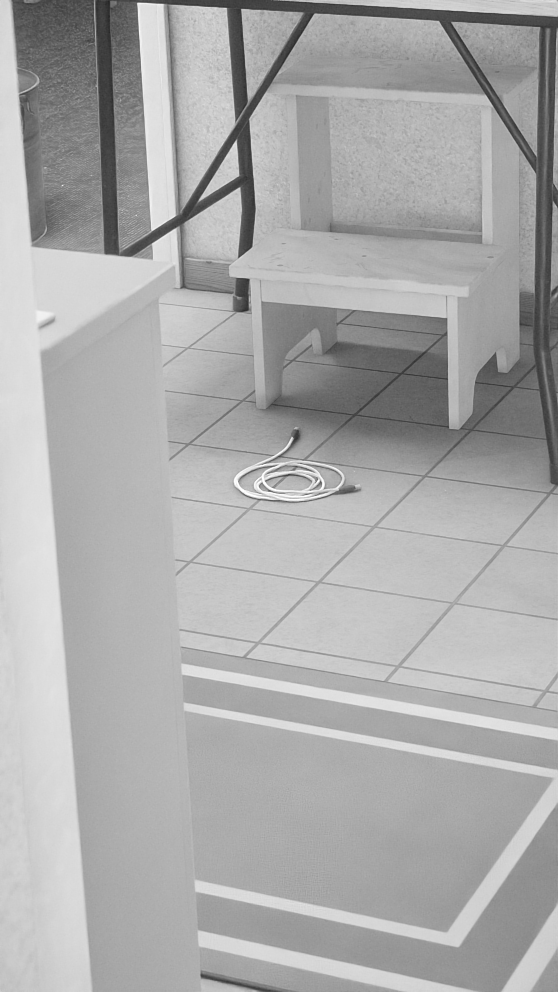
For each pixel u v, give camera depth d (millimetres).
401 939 2716
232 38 4365
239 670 3305
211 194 4366
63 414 1993
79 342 1980
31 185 5015
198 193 4239
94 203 5284
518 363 4318
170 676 2234
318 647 3368
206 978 2672
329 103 4496
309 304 4066
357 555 3630
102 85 3959
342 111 4492
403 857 2867
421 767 3053
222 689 3259
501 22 3604
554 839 2890
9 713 1651
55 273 2099
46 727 1774
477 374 4278
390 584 3538
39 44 6625
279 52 4083
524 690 3234
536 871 2829
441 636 3384
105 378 2049
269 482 3887
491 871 2833
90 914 2151
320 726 3158
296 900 2794
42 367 1932
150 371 2121
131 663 2160
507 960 2671
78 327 1977
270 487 3857
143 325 2098
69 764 1813
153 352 2125
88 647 2084
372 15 3682
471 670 3290
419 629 3405
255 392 4242
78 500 2034
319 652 3355
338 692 3238
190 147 4646
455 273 3983
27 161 4988
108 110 3973
